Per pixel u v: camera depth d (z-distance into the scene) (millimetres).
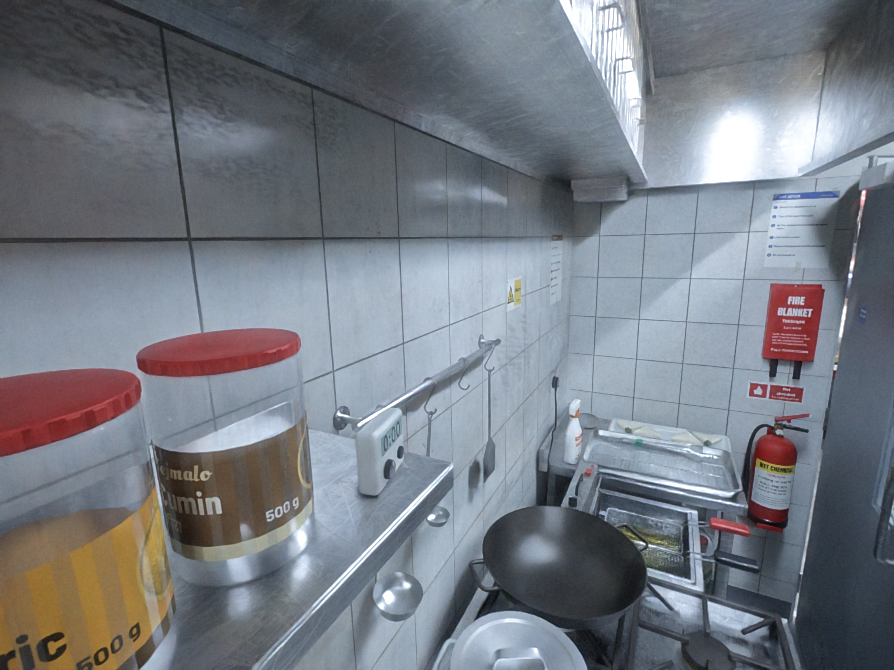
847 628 1458
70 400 210
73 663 202
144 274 417
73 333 370
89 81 367
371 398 759
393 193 773
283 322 573
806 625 1854
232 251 499
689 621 1062
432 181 893
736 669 942
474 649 811
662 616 1078
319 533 369
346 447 524
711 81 1729
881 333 1402
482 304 1182
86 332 379
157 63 414
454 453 1089
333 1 428
